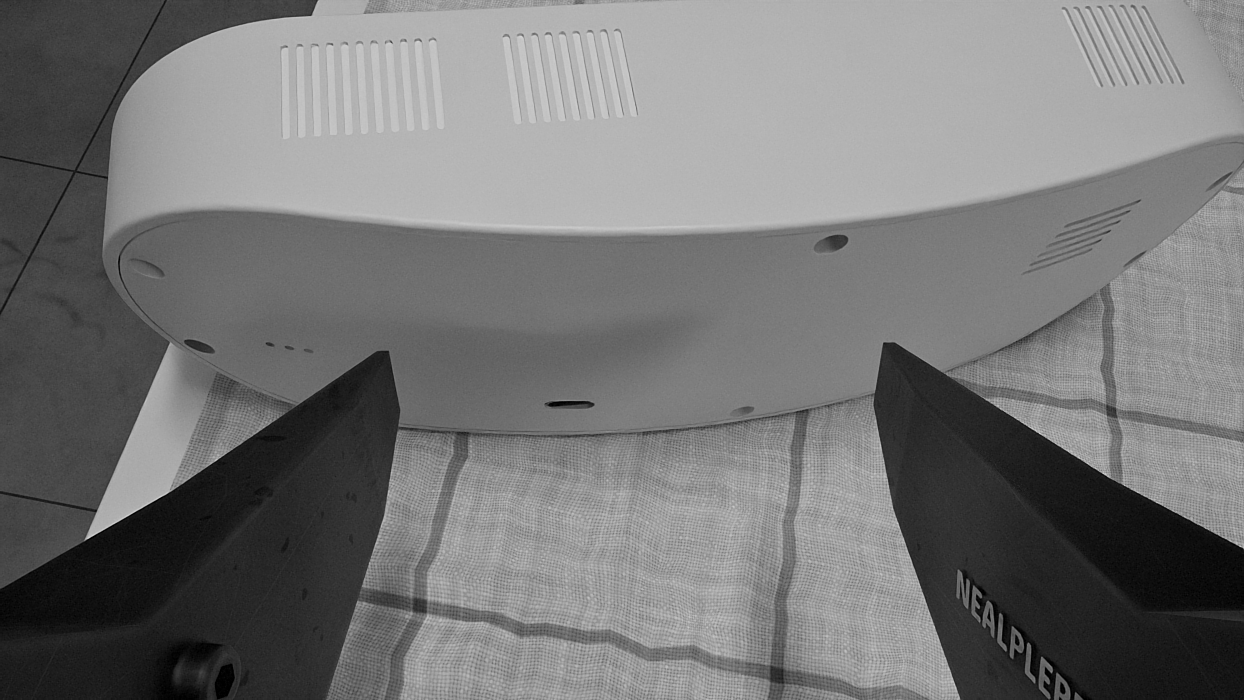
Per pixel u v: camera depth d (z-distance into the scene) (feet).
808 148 0.442
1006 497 0.301
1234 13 0.863
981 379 0.681
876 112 0.455
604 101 0.445
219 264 0.451
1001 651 0.314
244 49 0.439
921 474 0.363
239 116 0.423
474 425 0.609
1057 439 0.666
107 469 3.729
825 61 0.466
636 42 0.460
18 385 3.839
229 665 0.266
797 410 0.648
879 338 0.565
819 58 0.466
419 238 0.414
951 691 0.585
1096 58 0.485
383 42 0.445
